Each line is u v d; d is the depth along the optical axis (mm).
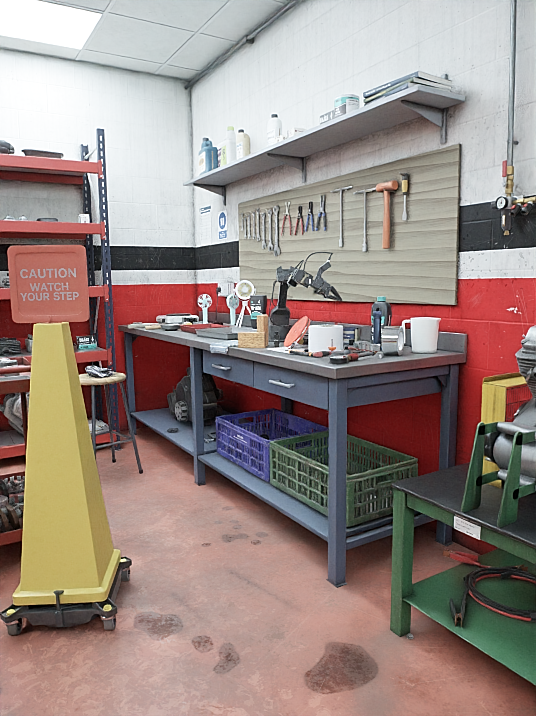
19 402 3618
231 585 2123
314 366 2049
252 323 3292
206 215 4332
